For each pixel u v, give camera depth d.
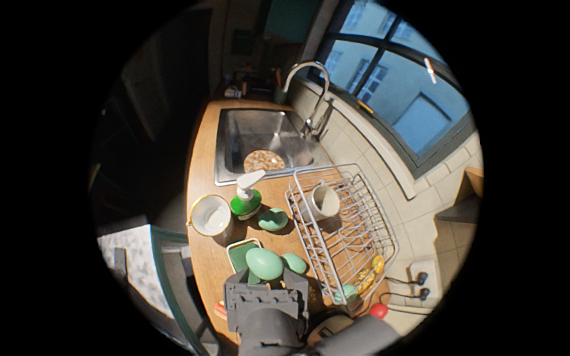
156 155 1.069
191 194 0.267
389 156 0.269
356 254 0.281
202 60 1.727
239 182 0.163
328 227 0.337
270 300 0.087
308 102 0.604
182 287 0.505
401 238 0.241
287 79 0.315
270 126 0.743
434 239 0.133
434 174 0.153
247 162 0.573
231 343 0.078
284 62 0.731
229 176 0.335
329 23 0.300
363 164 0.381
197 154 0.342
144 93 0.616
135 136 0.654
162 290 0.110
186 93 1.692
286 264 0.203
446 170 0.118
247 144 0.666
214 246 0.221
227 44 0.915
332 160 0.533
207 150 0.364
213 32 0.649
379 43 0.184
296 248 0.277
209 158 0.349
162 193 0.889
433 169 0.174
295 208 0.344
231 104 0.593
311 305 0.189
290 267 0.199
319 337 0.098
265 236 0.275
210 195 0.233
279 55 0.777
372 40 0.199
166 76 0.876
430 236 0.148
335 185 0.449
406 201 0.236
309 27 0.355
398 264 0.229
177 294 0.439
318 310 0.180
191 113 1.756
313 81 0.640
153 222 0.694
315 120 0.588
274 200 0.340
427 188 0.176
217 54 0.997
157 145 1.147
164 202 0.855
